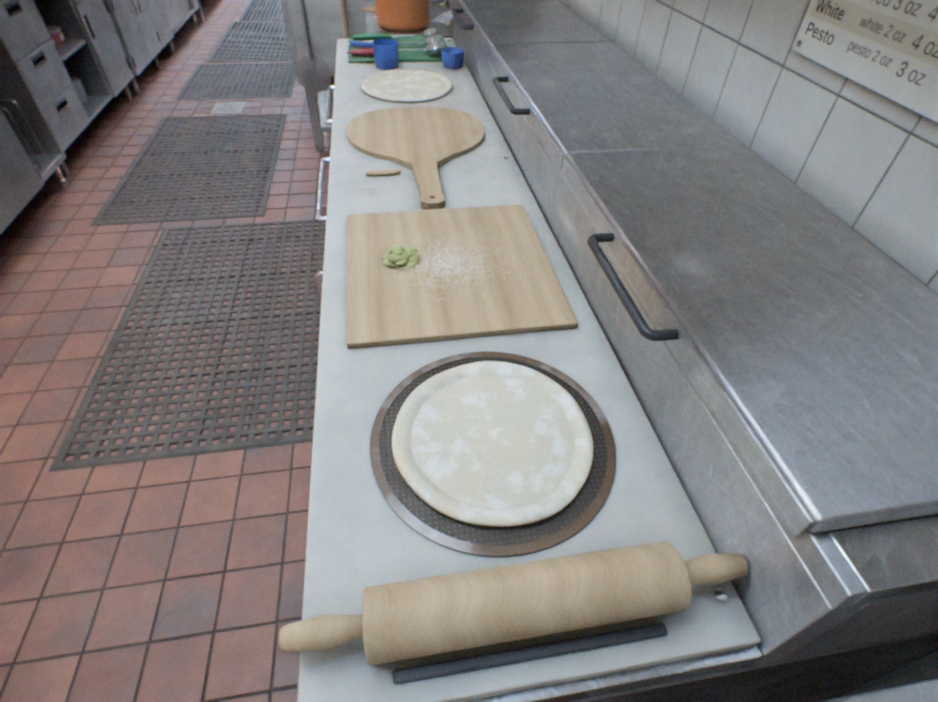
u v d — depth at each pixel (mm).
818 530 453
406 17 2156
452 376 765
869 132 796
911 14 705
